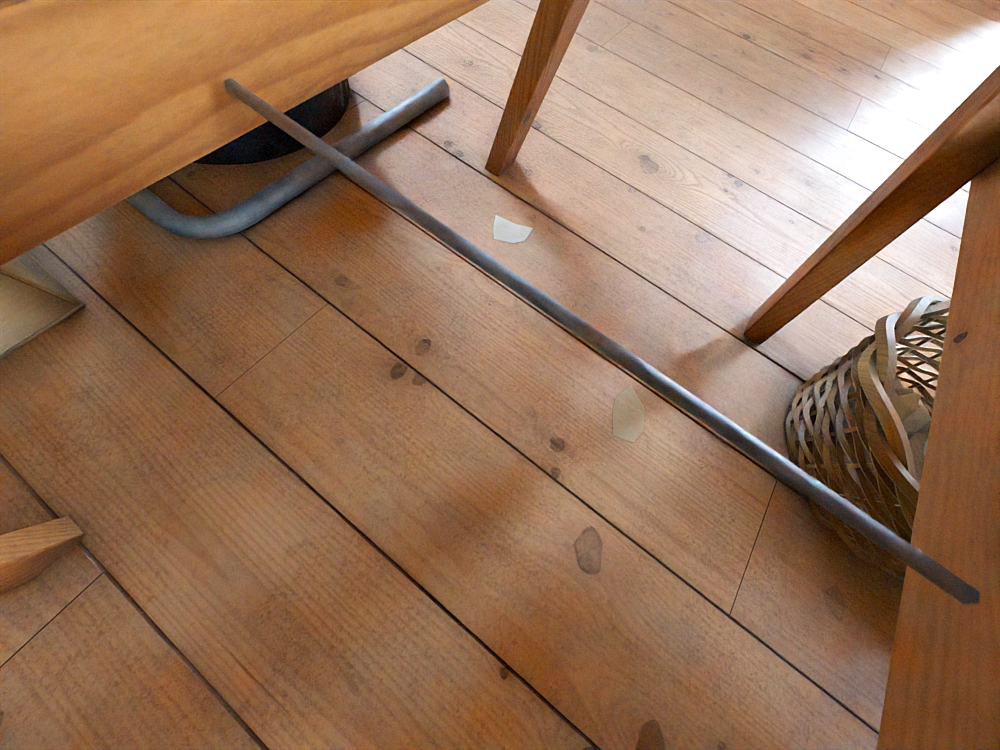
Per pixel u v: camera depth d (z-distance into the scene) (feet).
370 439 1.013
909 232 1.644
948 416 0.433
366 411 1.043
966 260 0.561
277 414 1.011
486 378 1.125
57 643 0.772
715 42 2.149
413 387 1.087
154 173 0.455
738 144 1.766
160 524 0.878
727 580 0.971
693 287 1.367
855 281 1.478
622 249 1.404
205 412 0.993
